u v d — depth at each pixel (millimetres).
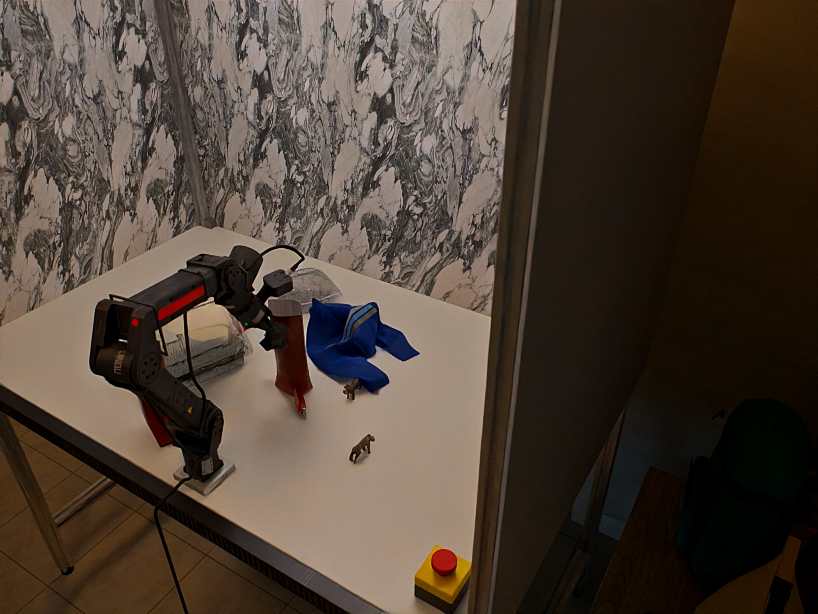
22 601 2005
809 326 1544
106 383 1516
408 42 1484
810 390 1615
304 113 1741
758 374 1665
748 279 1565
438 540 1167
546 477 946
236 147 1938
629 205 883
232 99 1855
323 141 1752
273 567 1128
